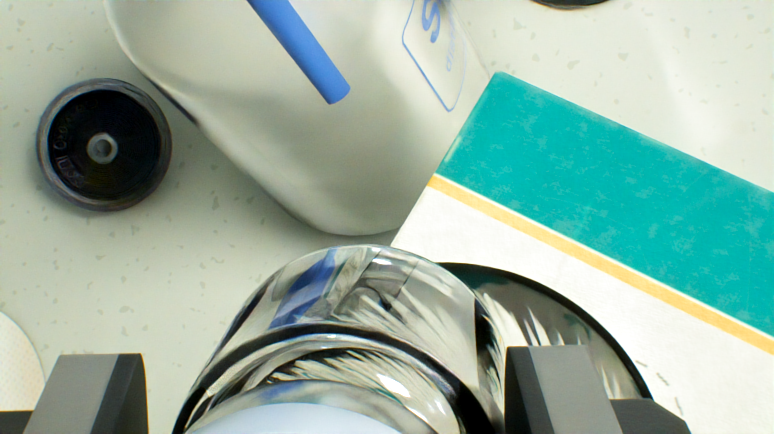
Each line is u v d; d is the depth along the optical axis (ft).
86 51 1.463
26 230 1.419
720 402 0.921
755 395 0.917
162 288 1.363
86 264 1.391
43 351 1.375
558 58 1.331
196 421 0.434
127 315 1.364
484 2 1.367
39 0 1.497
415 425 0.421
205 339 1.336
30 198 1.429
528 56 1.339
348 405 0.414
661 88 1.297
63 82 1.459
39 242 1.411
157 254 1.375
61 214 1.414
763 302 0.933
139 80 1.437
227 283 1.347
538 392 0.440
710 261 0.949
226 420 0.404
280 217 1.354
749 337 0.928
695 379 0.929
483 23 1.361
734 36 1.294
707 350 0.933
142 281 1.370
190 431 0.428
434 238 1.003
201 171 1.389
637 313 0.951
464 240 0.997
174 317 1.351
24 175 1.438
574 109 1.005
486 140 1.015
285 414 0.399
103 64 1.454
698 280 0.947
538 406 0.431
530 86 1.019
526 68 1.336
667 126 1.285
